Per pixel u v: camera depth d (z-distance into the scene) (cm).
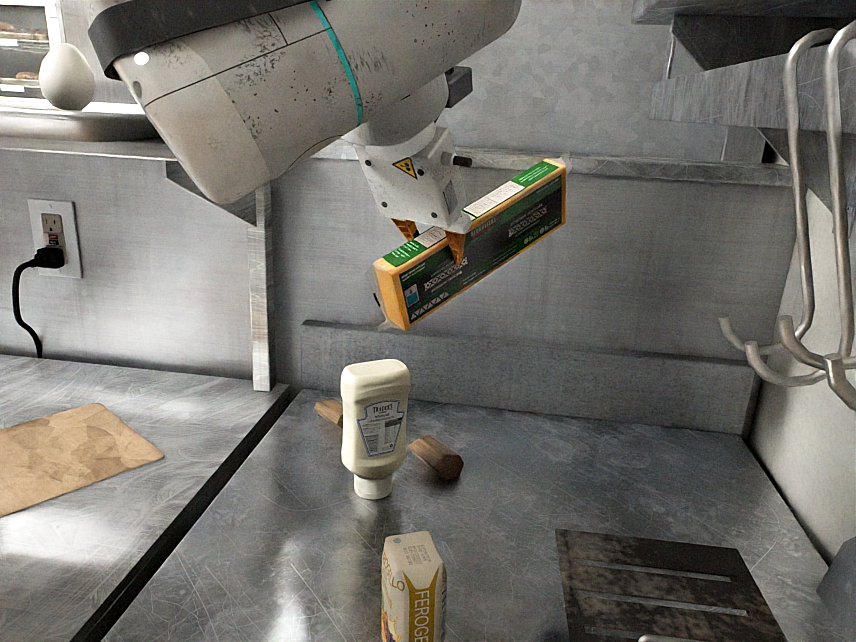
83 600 53.7
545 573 59.3
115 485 69.4
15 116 52.9
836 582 56.0
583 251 85.0
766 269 82.3
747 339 85.4
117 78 34.1
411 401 92.2
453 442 81.5
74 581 55.7
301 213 89.0
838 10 59.5
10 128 54.3
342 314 92.8
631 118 89.7
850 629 52.8
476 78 91.0
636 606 48.1
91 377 95.0
